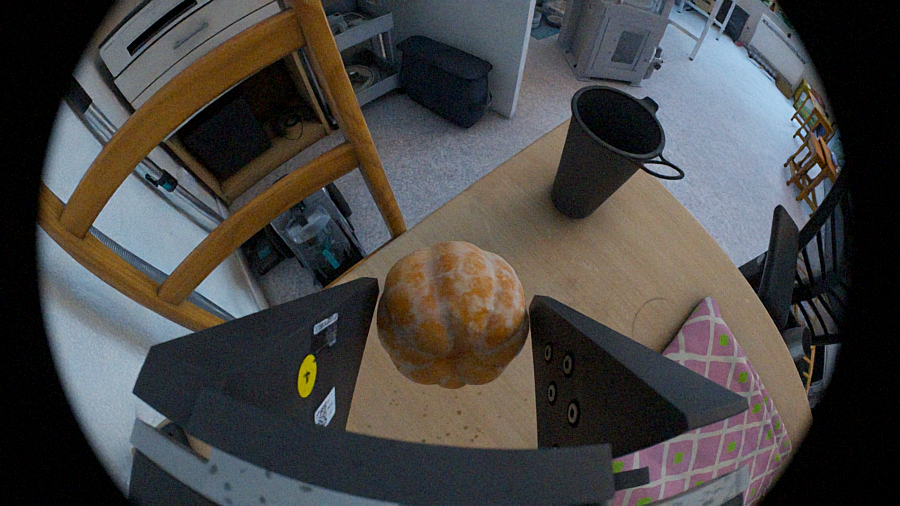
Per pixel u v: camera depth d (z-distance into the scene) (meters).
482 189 0.276
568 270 0.242
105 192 0.179
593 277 0.239
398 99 1.390
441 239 0.257
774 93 1.694
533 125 1.298
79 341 0.179
